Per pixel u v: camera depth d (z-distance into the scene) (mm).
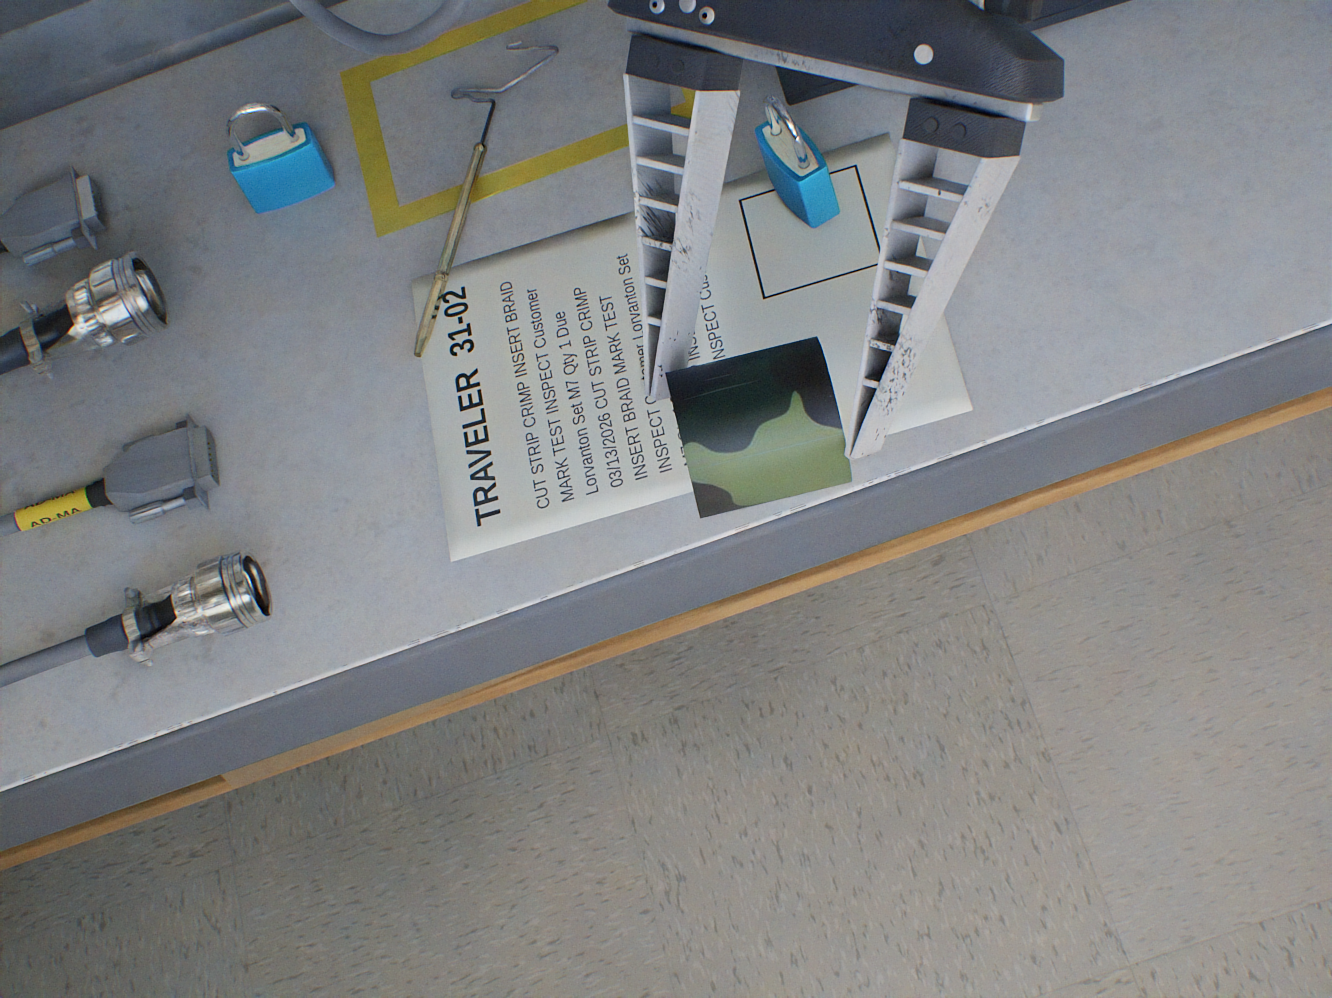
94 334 1004
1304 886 1671
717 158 797
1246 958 1654
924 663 1836
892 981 1710
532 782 1868
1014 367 904
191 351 1012
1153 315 900
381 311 997
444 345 977
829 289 944
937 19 724
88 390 1015
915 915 1731
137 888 1908
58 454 1001
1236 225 912
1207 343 888
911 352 767
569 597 903
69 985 1877
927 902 1734
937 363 912
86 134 1098
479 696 1736
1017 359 905
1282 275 895
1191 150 936
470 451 947
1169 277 907
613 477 923
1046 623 1828
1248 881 1683
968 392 903
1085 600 1830
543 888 1818
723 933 1762
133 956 1876
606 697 1891
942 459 892
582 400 946
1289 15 959
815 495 896
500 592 909
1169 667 1783
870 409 766
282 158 1019
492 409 955
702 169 790
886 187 964
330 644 916
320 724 929
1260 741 1735
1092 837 1729
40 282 1056
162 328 1009
